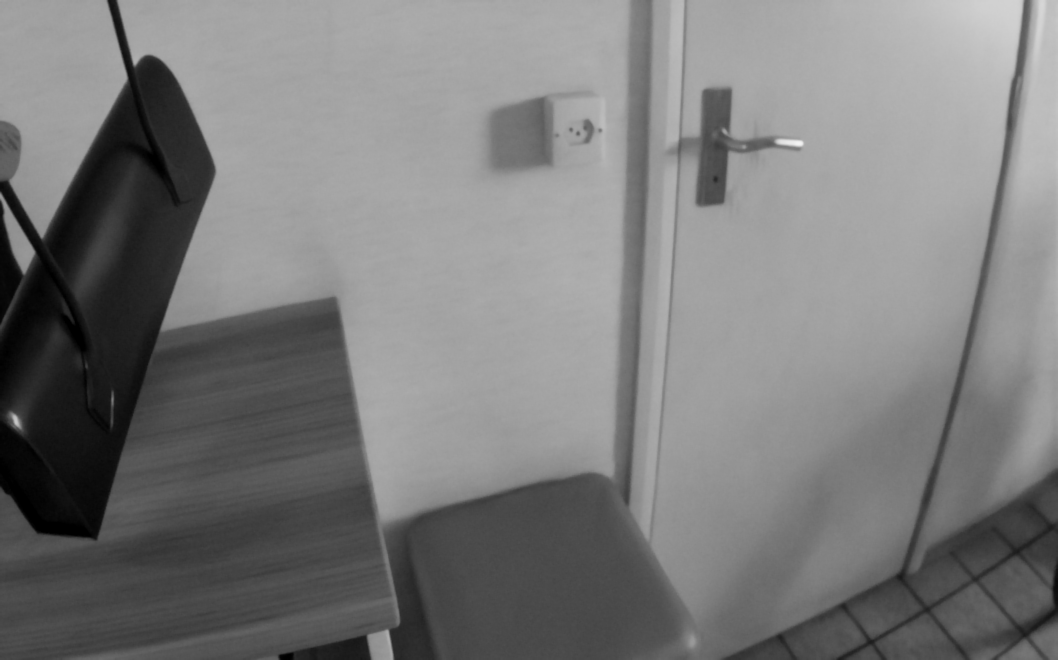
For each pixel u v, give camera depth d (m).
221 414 0.694
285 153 0.816
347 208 0.867
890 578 1.664
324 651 0.862
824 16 0.973
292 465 0.630
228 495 0.596
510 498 1.067
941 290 1.295
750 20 0.940
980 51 1.099
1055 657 1.376
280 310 0.870
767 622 1.519
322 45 0.782
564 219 0.968
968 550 1.705
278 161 0.816
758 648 1.539
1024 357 1.511
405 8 0.796
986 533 1.746
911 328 1.303
